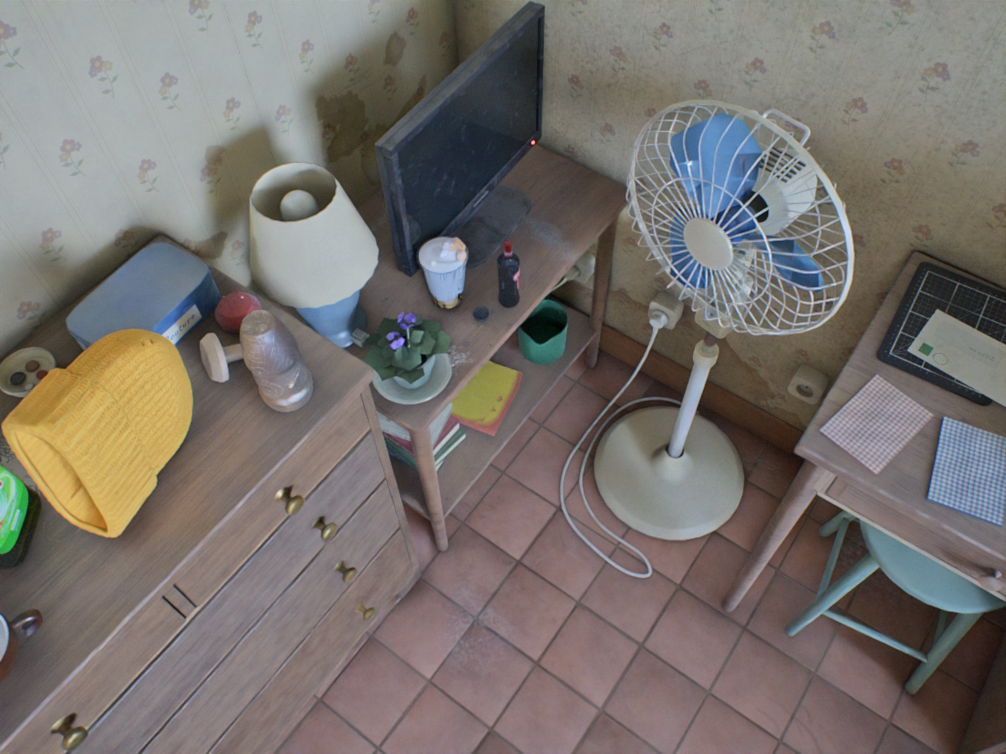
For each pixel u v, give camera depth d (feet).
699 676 5.774
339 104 5.081
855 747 5.505
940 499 3.781
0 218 3.622
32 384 3.831
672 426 6.755
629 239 6.125
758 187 4.118
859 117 4.340
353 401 3.958
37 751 3.236
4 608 3.263
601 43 5.023
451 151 4.654
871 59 4.086
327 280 4.218
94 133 3.797
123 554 3.382
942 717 5.603
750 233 4.138
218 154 4.475
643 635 5.937
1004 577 3.822
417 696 5.731
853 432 3.984
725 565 6.222
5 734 3.001
